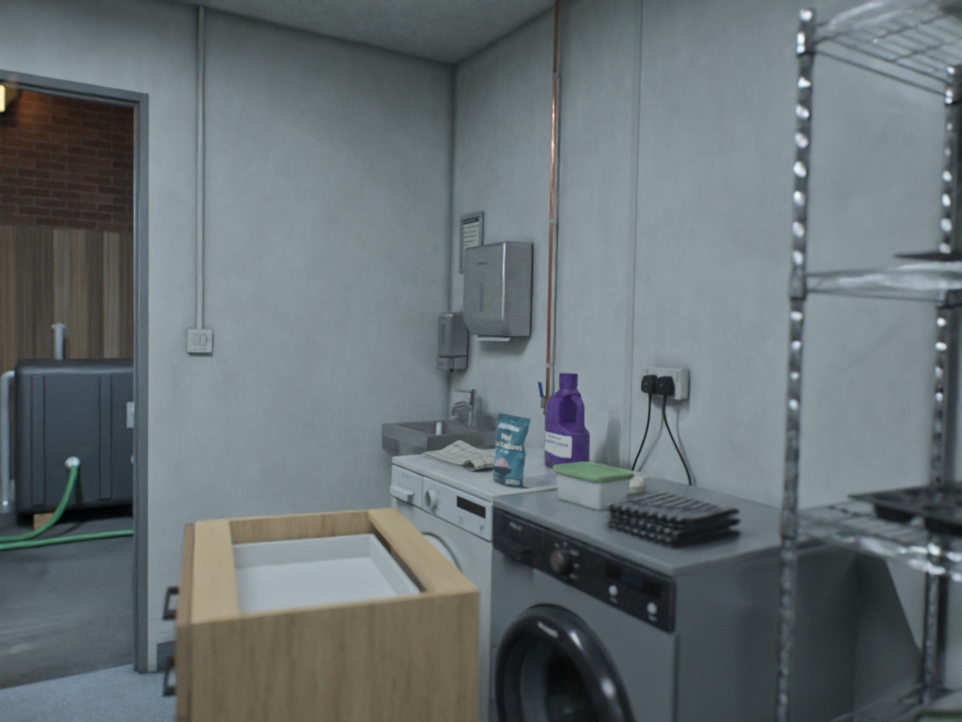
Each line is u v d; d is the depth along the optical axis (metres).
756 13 1.894
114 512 4.921
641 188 2.249
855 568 1.609
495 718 1.823
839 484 1.706
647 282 2.229
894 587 1.599
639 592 1.388
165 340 2.666
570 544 1.563
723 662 1.398
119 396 4.630
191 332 2.691
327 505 3.010
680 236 2.116
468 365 3.130
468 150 3.124
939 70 1.389
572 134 2.531
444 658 1.241
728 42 1.970
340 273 2.996
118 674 2.664
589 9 2.453
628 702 1.432
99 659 2.781
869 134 1.642
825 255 1.734
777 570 1.470
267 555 1.681
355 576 1.624
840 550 1.577
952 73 1.465
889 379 1.606
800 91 1.229
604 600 1.472
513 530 1.746
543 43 2.670
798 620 1.512
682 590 1.332
